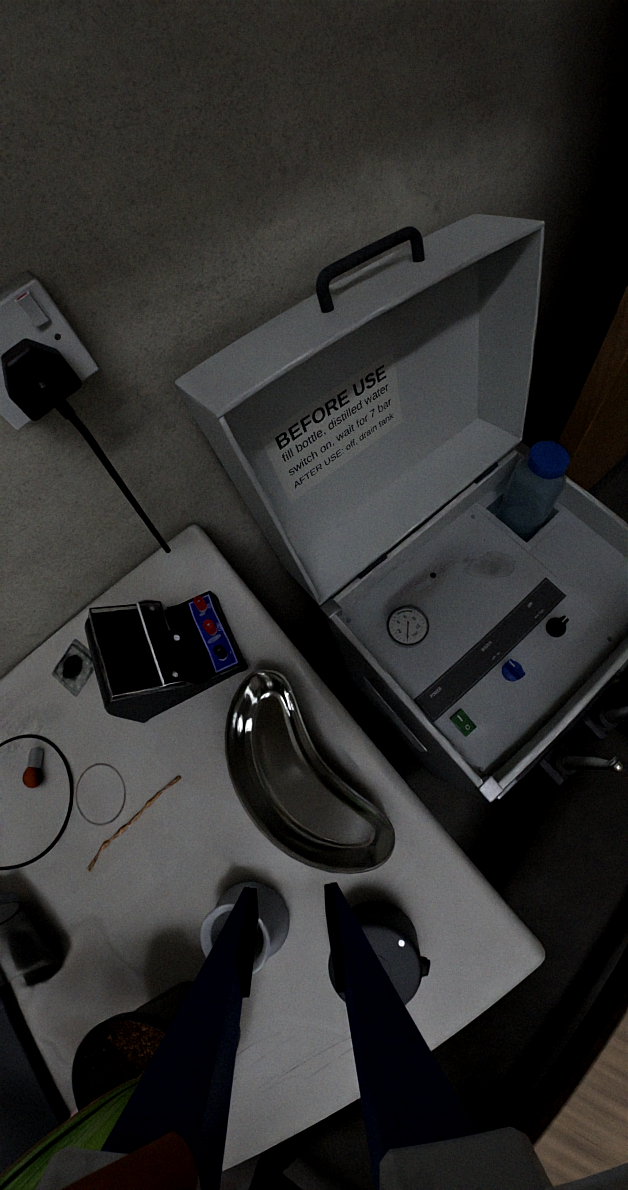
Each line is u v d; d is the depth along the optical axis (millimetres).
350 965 71
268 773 379
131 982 319
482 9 241
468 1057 684
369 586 593
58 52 159
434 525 582
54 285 262
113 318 309
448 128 328
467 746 494
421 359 492
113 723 432
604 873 789
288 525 551
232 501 578
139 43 175
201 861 358
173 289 321
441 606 575
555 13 265
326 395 449
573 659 507
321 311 341
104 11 153
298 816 358
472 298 470
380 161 326
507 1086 638
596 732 444
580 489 549
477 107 322
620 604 520
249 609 455
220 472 523
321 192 323
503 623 546
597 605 527
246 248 329
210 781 388
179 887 351
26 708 461
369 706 995
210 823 372
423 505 580
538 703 495
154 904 348
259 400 407
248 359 329
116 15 158
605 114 403
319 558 587
